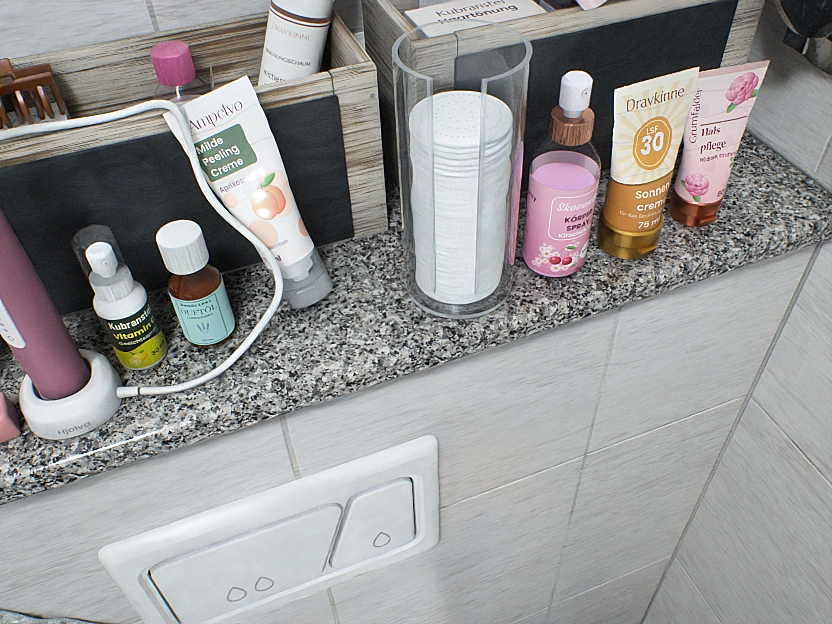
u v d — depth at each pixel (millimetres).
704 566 886
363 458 534
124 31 485
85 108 494
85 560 498
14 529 451
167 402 427
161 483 474
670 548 930
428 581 726
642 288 493
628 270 495
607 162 565
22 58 463
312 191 482
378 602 715
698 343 611
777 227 523
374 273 500
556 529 757
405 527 605
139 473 459
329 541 574
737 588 831
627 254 499
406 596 730
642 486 766
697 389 666
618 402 627
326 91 441
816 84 538
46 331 376
